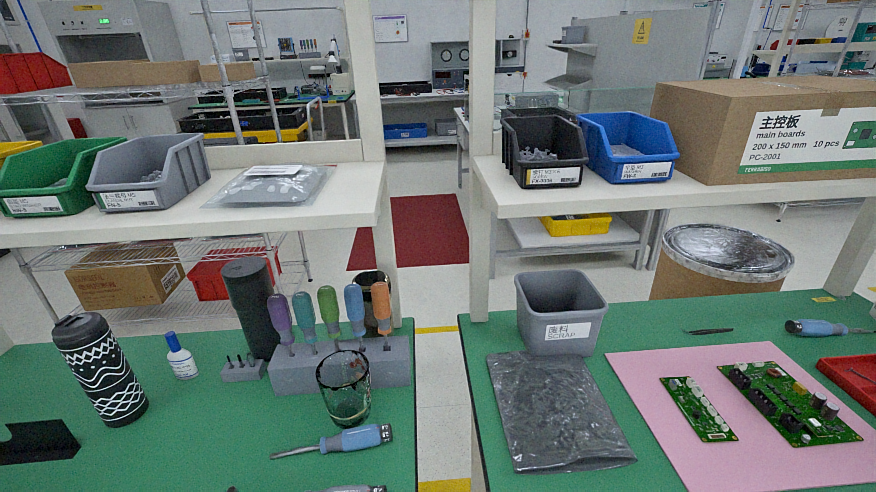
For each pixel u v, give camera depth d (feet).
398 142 17.083
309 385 2.533
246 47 17.333
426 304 7.852
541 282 2.984
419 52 17.892
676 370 2.611
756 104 1.728
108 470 2.151
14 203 1.793
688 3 17.704
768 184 1.884
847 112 1.759
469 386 2.596
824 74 9.294
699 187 1.881
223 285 7.210
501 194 1.893
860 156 1.856
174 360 2.628
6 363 2.920
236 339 3.065
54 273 9.473
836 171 1.886
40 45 16.823
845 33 17.755
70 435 2.227
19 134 10.728
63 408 2.535
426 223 11.207
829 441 2.124
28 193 1.764
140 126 16.295
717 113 1.799
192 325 7.528
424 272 8.916
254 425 2.371
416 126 18.620
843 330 2.822
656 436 2.196
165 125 16.340
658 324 3.045
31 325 7.707
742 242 5.141
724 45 18.601
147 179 2.041
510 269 8.898
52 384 2.720
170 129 16.423
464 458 4.974
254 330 2.672
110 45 16.597
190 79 6.093
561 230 8.633
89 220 1.789
